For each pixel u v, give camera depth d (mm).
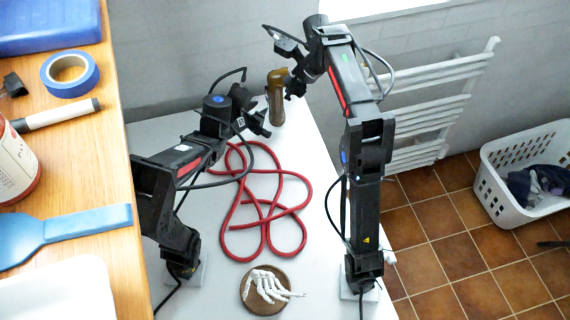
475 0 1404
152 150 1274
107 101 598
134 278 474
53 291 442
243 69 989
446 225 2127
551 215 2177
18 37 611
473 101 1953
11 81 591
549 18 1629
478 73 1603
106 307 401
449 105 1734
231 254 1108
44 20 626
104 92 606
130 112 1377
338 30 918
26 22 623
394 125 807
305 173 1253
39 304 448
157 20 1139
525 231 2126
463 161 2325
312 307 1058
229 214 1165
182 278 1065
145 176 754
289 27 1292
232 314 1043
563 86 2093
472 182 2259
